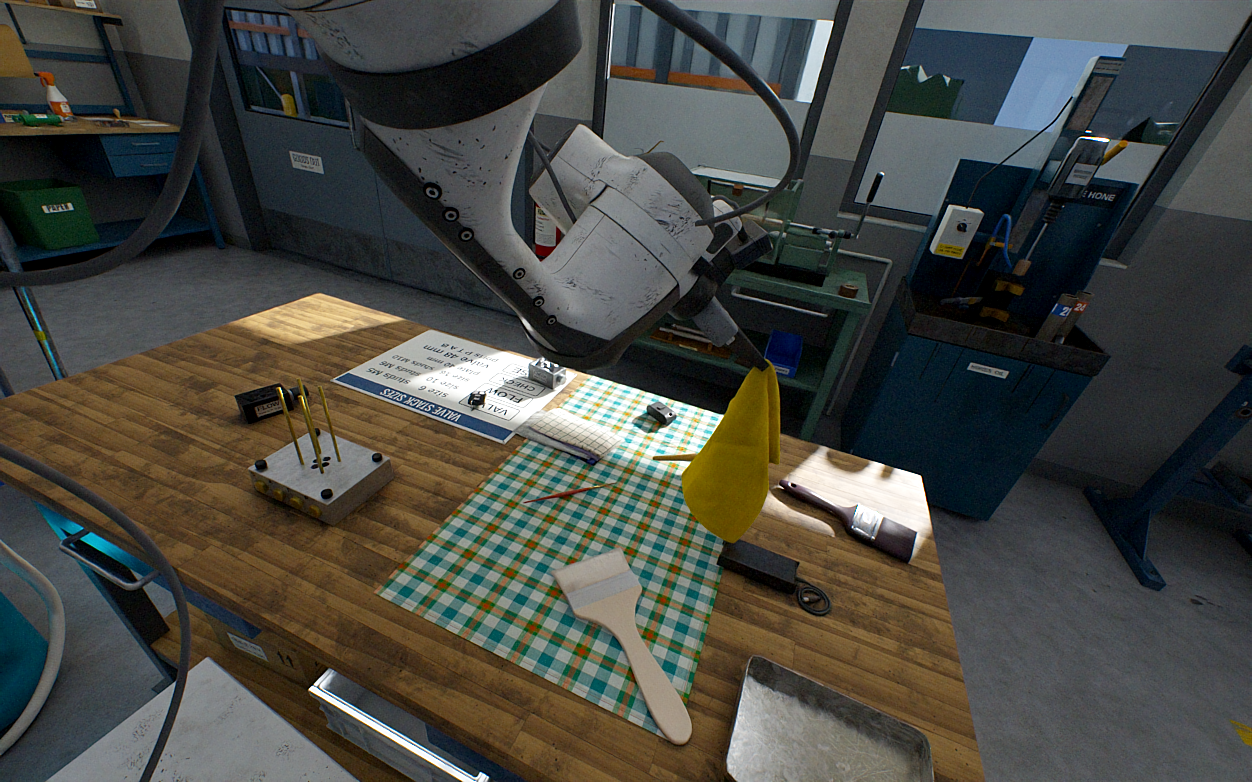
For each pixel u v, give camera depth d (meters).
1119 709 1.503
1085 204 1.909
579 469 0.878
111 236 3.434
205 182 3.826
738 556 0.720
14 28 3.029
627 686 0.568
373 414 0.949
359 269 3.814
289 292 3.396
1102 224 1.918
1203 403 2.109
